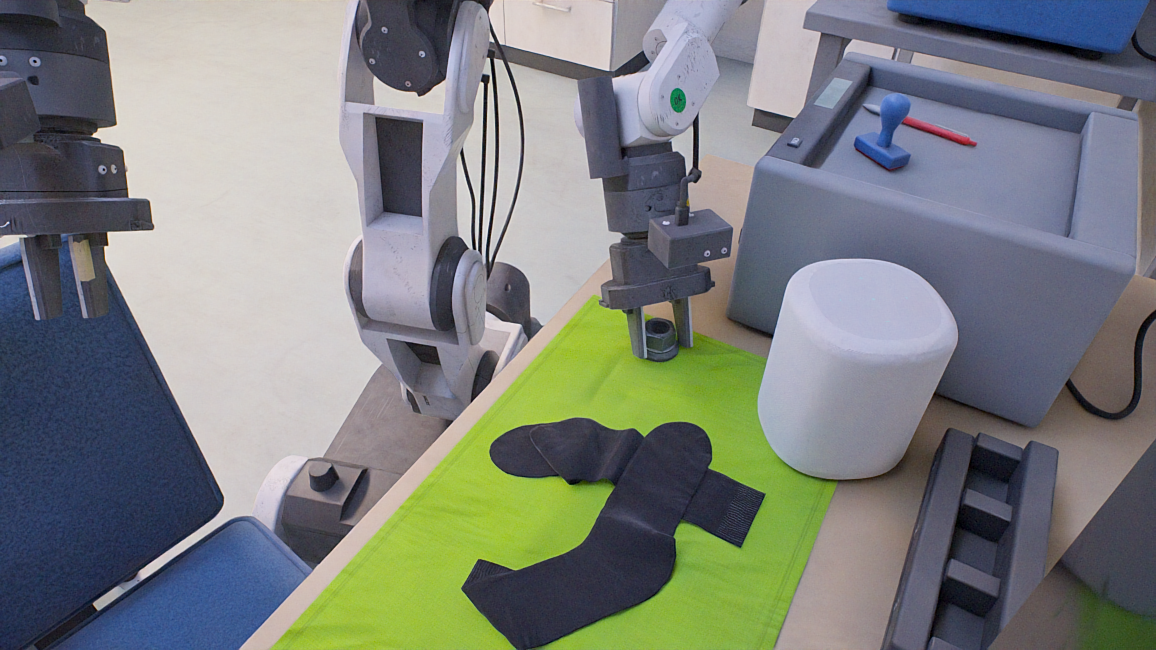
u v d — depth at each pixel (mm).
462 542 658
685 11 778
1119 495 328
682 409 784
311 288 2101
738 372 828
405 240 1050
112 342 788
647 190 752
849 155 834
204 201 2418
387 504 687
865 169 811
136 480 866
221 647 858
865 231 735
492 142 2770
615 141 738
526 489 702
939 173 809
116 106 2903
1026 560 591
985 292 710
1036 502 633
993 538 654
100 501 839
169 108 2903
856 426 663
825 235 759
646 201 755
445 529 668
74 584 852
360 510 1331
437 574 634
